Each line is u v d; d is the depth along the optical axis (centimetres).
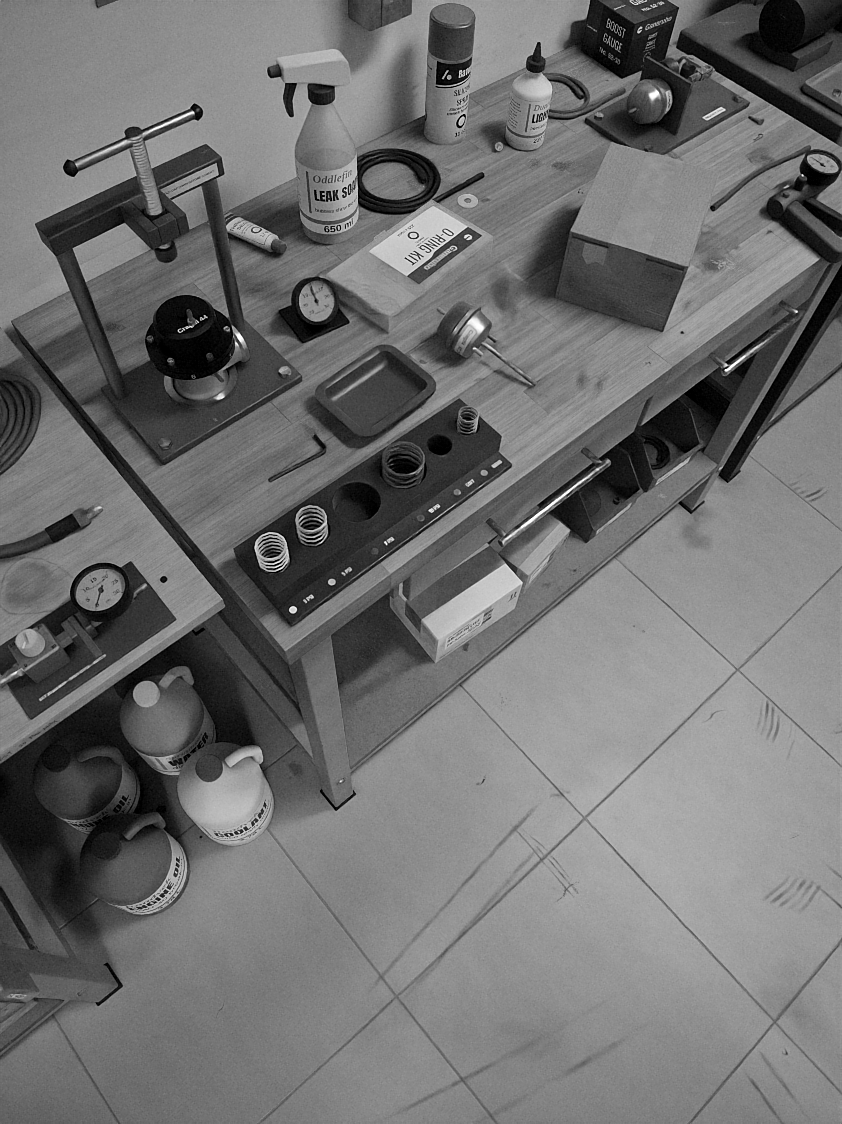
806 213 118.3
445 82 118.3
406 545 92.0
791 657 185.5
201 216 116.8
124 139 72.0
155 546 90.8
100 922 153.9
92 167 100.4
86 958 150.8
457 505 94.2
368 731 153.4
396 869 160.7
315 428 99.4
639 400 106.6
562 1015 149.1
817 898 160.3
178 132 105.0
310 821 164.6
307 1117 140.0
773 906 159.4
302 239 115.4
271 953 152.6
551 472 112.9
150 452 96.9
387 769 170.2
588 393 103.6
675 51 142.9
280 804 166.0
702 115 132.0
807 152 120.5
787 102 139.3
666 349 107.7
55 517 92.2
